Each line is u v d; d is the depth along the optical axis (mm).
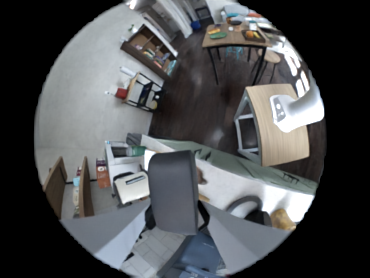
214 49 1007
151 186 51
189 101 1322
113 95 943
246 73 729
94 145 888
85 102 589
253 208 121
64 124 342
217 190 208
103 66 575
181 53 1576
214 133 1055
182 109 1394
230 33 232
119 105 1147
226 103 964
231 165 380
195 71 1280
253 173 267
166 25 1293
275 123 202
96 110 802
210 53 501
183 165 51
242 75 776
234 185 181
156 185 50
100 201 284
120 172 408
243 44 232
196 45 1286
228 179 195
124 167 432
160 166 55
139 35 638
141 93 1413
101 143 1008
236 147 867
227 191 189
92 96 660
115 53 594
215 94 1059
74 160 397
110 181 357
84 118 648
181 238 244
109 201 338
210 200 214
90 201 204
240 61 745
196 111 1235
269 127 228
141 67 1164
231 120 924
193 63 1317
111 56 576
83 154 598
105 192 390
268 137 231
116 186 225
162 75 1564
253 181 148
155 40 886
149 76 1423
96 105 775
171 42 2075
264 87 224
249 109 771
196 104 1241
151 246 150
